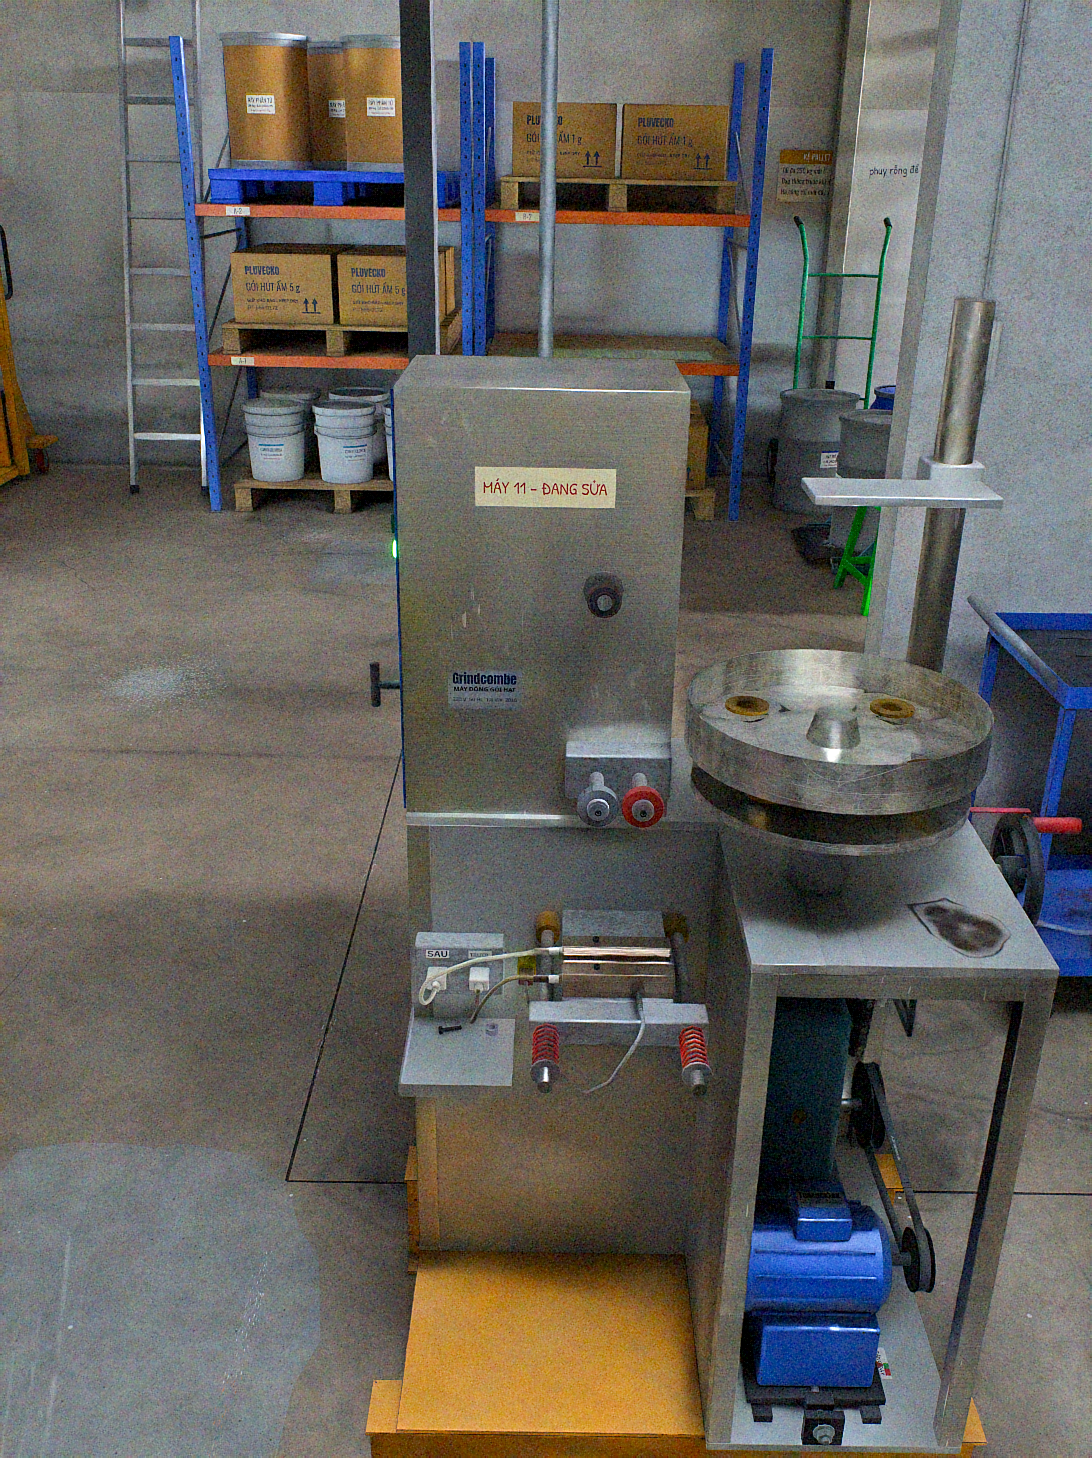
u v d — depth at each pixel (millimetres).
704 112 6010
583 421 1464
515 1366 1761
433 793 1651
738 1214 1502
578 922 1678
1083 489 2806
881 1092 1919
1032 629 2866
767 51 5831
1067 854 3100
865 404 7198
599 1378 1746
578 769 1587
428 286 4373
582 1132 1855
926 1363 1770
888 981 1373
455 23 6737
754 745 1323
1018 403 2733
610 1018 1492
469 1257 1933
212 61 6811
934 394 2726
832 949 1392
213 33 6759
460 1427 1675
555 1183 1892
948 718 1513
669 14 6717
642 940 1582
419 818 1654
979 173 2555
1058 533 2845
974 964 1371
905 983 1374
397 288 6325
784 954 1381
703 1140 1749
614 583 1533
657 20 6728
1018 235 2601
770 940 1406
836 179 6916
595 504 1501
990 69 2482
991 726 1379
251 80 5959
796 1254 1646
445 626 1562
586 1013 1500
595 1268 1918
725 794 1434
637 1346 1794
